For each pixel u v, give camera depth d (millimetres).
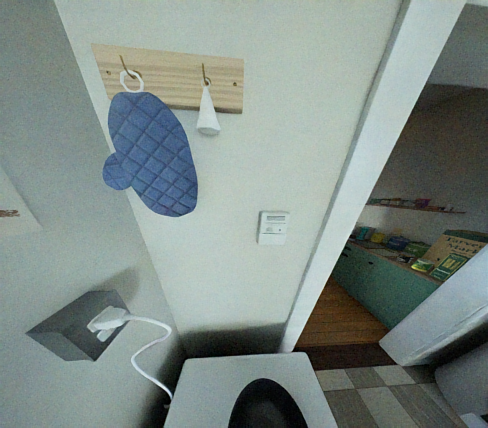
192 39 183
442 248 936
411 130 1249
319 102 223
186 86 194
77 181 190
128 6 167
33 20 147
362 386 784
